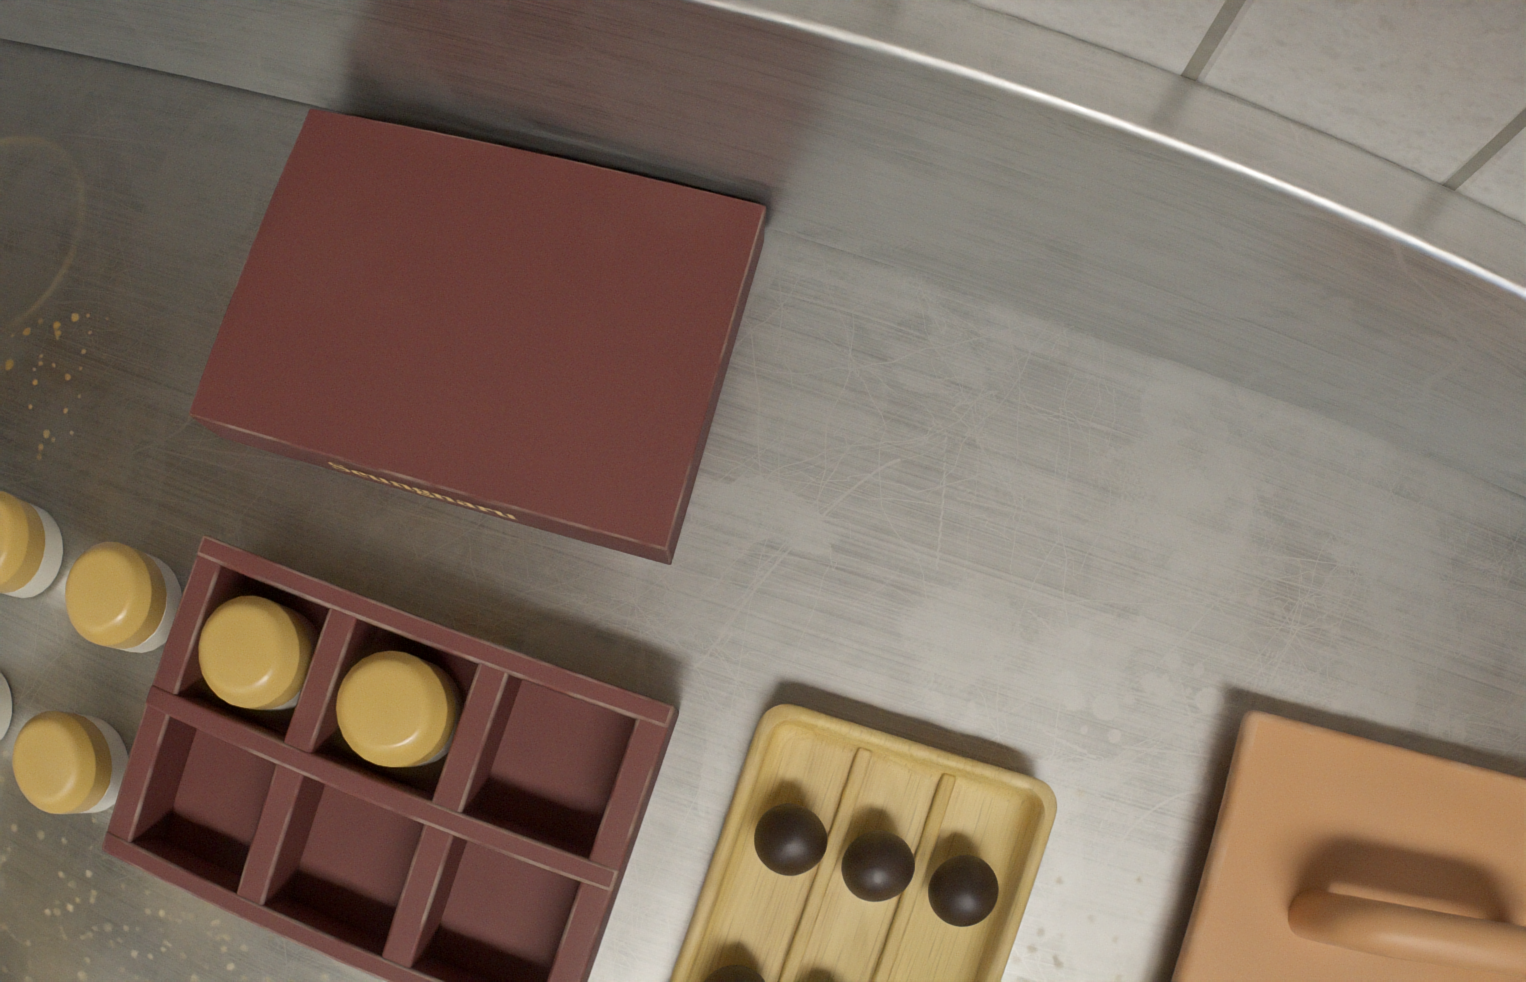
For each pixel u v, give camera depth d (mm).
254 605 299
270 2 307
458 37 300
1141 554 338
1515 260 241
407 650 324
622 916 316
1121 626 333
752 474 343
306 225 334
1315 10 213
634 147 333
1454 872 300
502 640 333
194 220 362
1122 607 334
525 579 337
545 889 310
